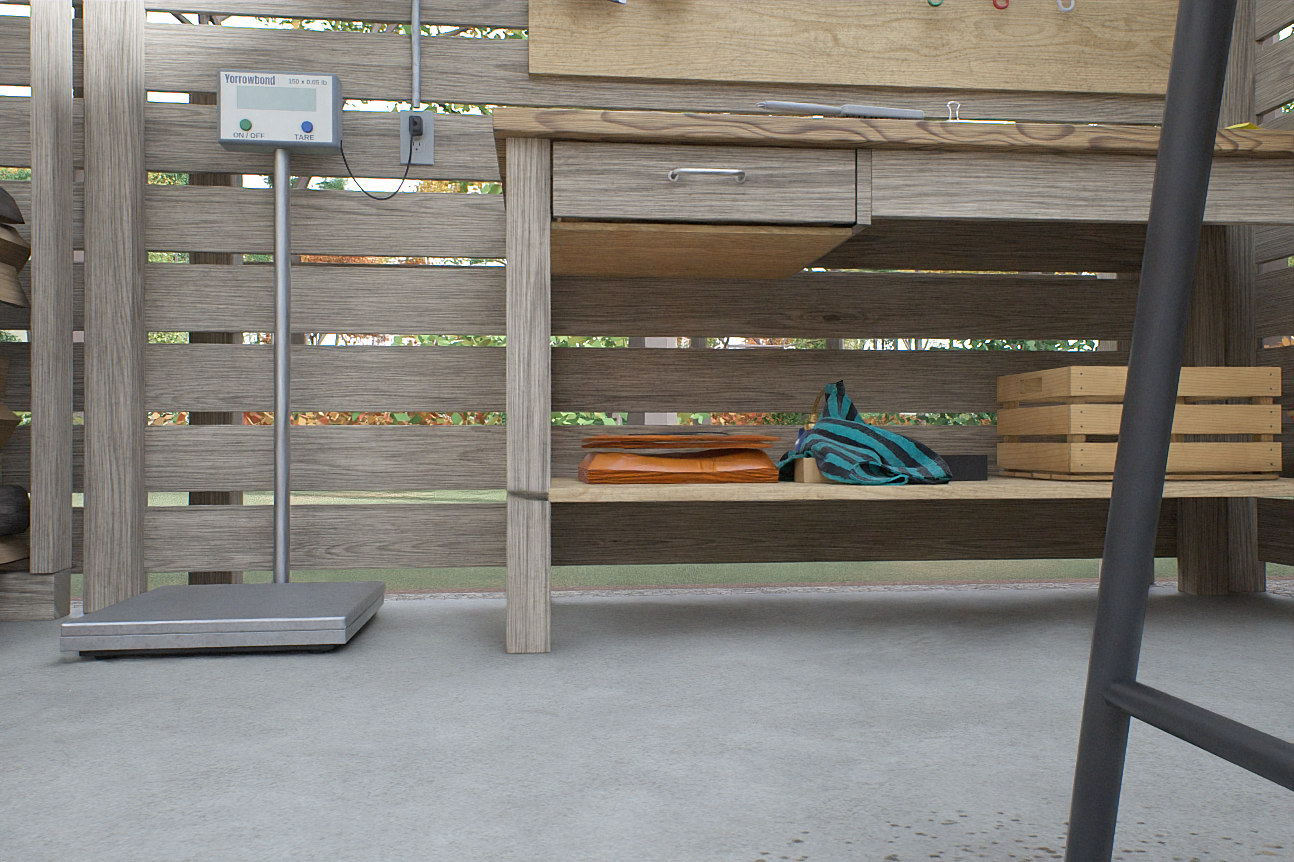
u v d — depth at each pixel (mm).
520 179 1643
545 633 1640
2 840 881
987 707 1303
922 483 1765
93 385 2046
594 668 1527
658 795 979
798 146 1701
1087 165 1752
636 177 1665
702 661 1574
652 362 2235
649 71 2223
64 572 2009
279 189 2059
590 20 2210
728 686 1414
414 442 2178
